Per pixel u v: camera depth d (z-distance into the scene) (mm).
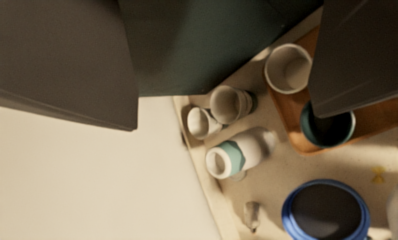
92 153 320
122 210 302
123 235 275
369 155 189
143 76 265
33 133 253
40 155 247
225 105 371
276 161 331
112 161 341
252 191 382
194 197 420
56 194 236
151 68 252
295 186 296
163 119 478
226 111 366
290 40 286
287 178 311
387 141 167
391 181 156
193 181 443
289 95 299
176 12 165
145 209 333
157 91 337
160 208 354
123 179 337
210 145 490
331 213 228
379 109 175
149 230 312
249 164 273
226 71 360
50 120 287
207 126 439
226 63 323
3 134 208
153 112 468
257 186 371
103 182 307
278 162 328
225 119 343
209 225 402
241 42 266
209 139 492
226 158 243
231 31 229
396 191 140
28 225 175
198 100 516
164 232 328
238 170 259
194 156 465
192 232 365
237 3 177
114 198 305
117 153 356
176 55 243
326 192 242
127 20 150
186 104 537
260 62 345
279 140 325
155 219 333
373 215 171
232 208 437
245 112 315
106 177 316
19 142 226
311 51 255
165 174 405
